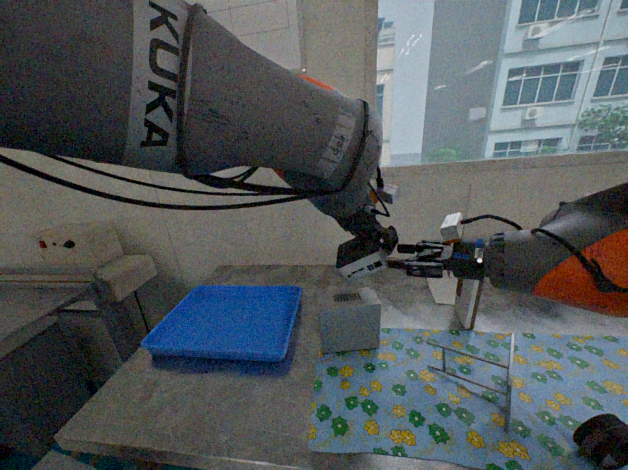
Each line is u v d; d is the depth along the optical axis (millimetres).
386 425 421
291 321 627
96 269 751
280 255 1005
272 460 389
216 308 763
